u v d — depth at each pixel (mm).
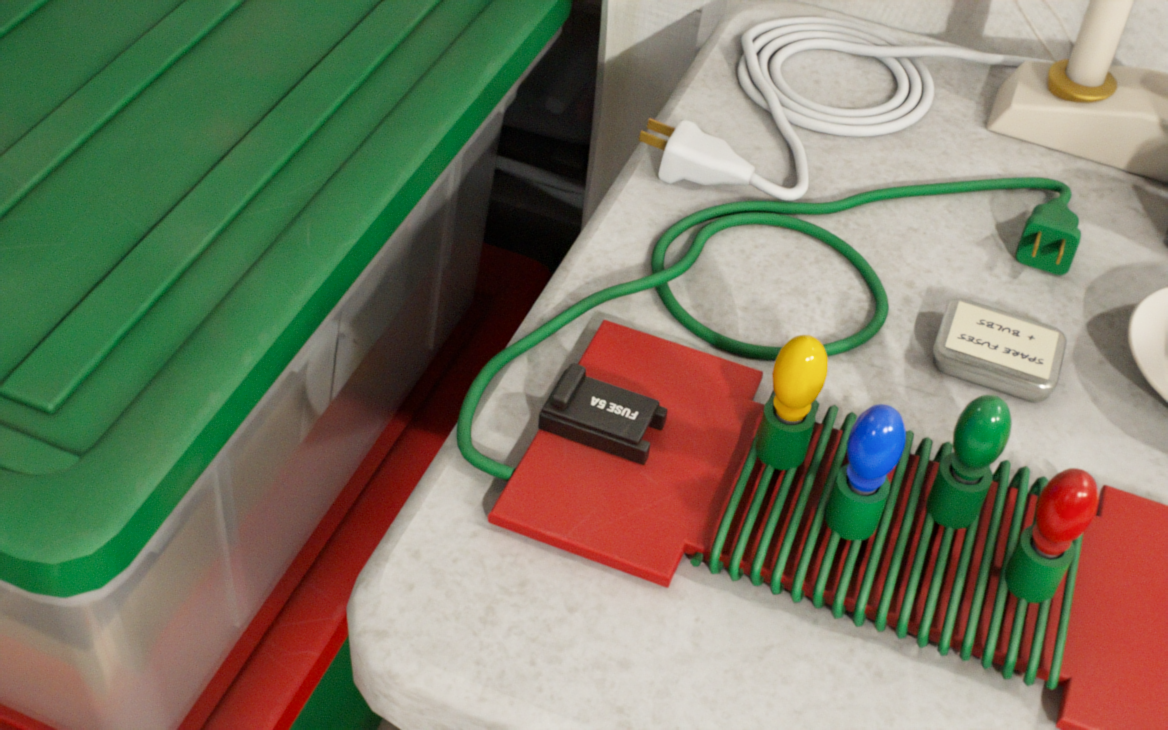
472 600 566
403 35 930
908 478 616
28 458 656
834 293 712
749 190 766
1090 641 562
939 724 542
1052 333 681
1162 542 601
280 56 910
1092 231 765
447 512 596
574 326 681
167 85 880
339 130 859
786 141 800
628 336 664
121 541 640
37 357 701
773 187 748
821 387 572
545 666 547
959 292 720
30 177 798
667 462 612
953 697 551
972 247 747
